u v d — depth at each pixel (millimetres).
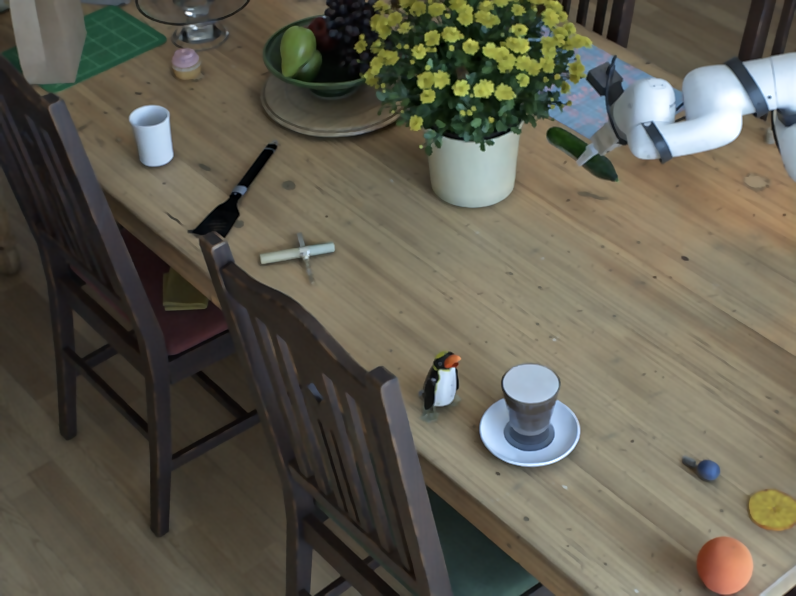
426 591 2242
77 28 3134
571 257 2598
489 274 2571
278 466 2506
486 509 2173
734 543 2014
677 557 2093
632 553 2101
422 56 2453
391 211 2716
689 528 2131
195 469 3288
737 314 2470
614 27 3168
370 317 2499
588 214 2688
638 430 2280
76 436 3378
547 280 2554
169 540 3138
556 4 2569
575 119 2914
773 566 2075
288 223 2700
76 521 3188
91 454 3334
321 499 2437
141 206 2756
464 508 2221
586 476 2213
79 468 3303
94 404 3454
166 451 3016
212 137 2916
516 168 2801
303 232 2679
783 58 2246
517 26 2464
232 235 2680
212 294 2612
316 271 2595
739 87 2248
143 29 3232
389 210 2718
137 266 3074
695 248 2604
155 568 3083
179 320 2945
